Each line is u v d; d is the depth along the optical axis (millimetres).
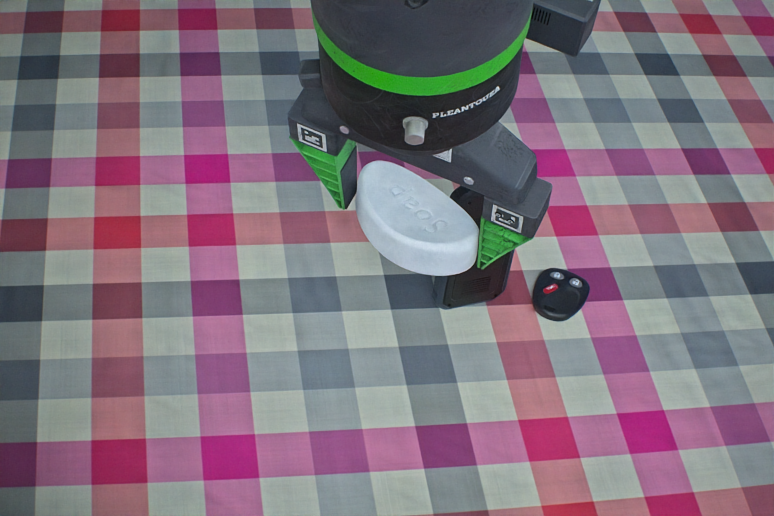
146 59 1251
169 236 1073
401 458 931
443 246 750
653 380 1013
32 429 911
